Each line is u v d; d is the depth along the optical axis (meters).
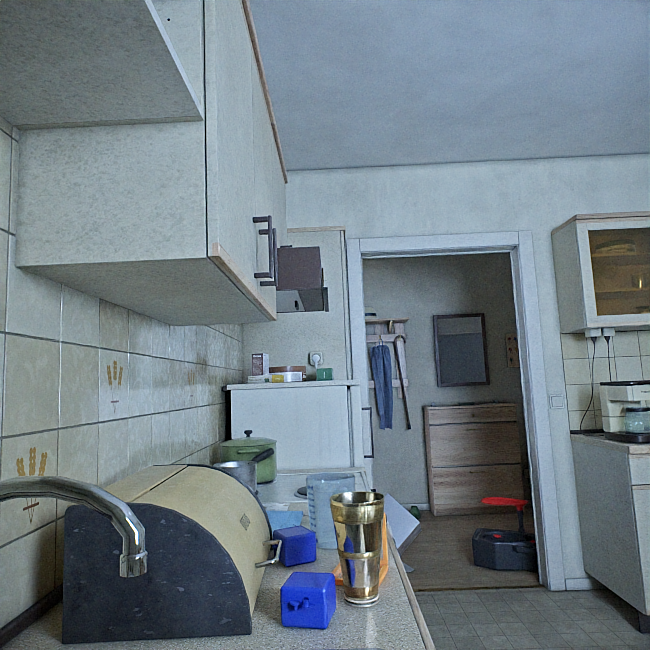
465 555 3.517
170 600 0.712
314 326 2.770
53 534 0.855
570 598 2.770
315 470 2.071
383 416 4.845
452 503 4.557
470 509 4.586
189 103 0.753
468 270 5.077
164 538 0.722
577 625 2.468
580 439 2.862
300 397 2.160
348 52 2.095
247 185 1.095
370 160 3.117
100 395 1.050
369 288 5.076
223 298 1.131
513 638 2.370
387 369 4.857
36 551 0.805
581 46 2.119
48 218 0.790
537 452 2.978
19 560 0.762
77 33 0.598
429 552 3.610
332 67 2.189
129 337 1.214
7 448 0.745
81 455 0.961
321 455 2.129
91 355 1.018
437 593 2.908
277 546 0.987
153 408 1.354
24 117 0.772
